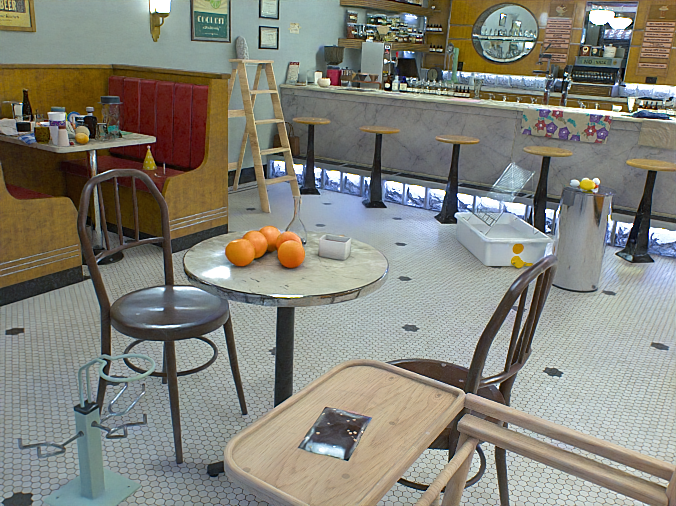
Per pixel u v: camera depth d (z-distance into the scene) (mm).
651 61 7001
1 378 2502
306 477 889
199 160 4250
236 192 5808
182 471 2019
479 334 3123
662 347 3087
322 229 4776
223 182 4316
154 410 2341
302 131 6343
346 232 4732
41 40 4179
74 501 1857
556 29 7469
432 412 1066
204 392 2479
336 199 5743
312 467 911
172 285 2315
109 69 4638
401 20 8116
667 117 4574
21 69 4090
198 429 2241
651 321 3392
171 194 3940
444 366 1828
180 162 4354
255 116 6133
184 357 2743
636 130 4634
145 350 2786
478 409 1095
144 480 1969
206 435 2209
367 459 935
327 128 6166
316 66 6793
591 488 2041
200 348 2831
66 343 2812
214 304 2177
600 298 3683
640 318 3424
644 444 2292
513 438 1035
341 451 942
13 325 2956
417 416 1052
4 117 4008
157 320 2031
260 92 5141
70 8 4302
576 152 4916
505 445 1031
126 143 3658
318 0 6579
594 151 4841
